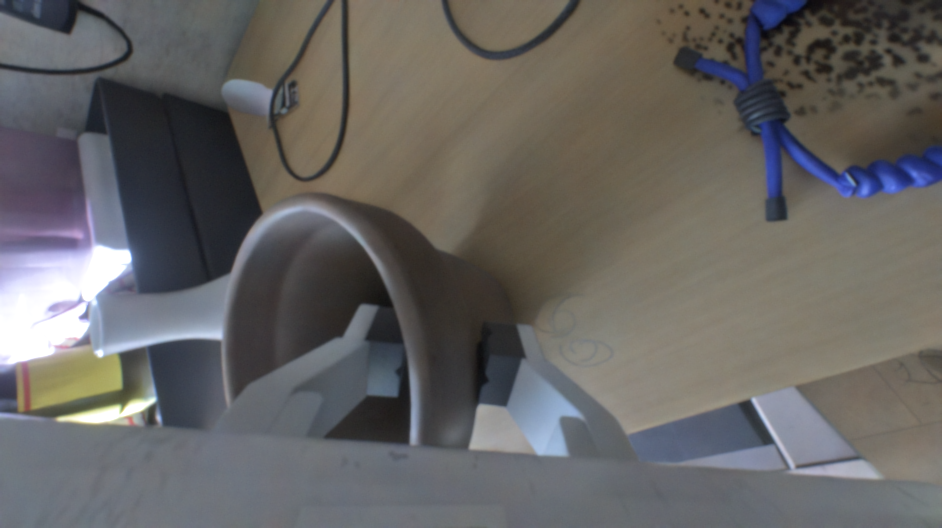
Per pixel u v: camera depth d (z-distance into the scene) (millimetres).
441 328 76
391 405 149
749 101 105
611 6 139
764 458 147
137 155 279
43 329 316
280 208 101
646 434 582
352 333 74
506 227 168
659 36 129
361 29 228
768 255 112
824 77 104
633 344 136
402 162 208
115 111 286
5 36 263
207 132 345
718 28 119
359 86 230
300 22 271
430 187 196
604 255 142
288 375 59
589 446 57
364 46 227
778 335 111
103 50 298
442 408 71
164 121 316
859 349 101
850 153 101
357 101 232
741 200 116
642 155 133
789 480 50
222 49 341
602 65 141
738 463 151
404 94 206
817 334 106
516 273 165
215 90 373
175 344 228
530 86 159
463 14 181
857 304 101
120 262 298
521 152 163
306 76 267
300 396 55
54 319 310
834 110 103
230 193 326
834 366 104
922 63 93
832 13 102
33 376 235
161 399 208
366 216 83
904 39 95
